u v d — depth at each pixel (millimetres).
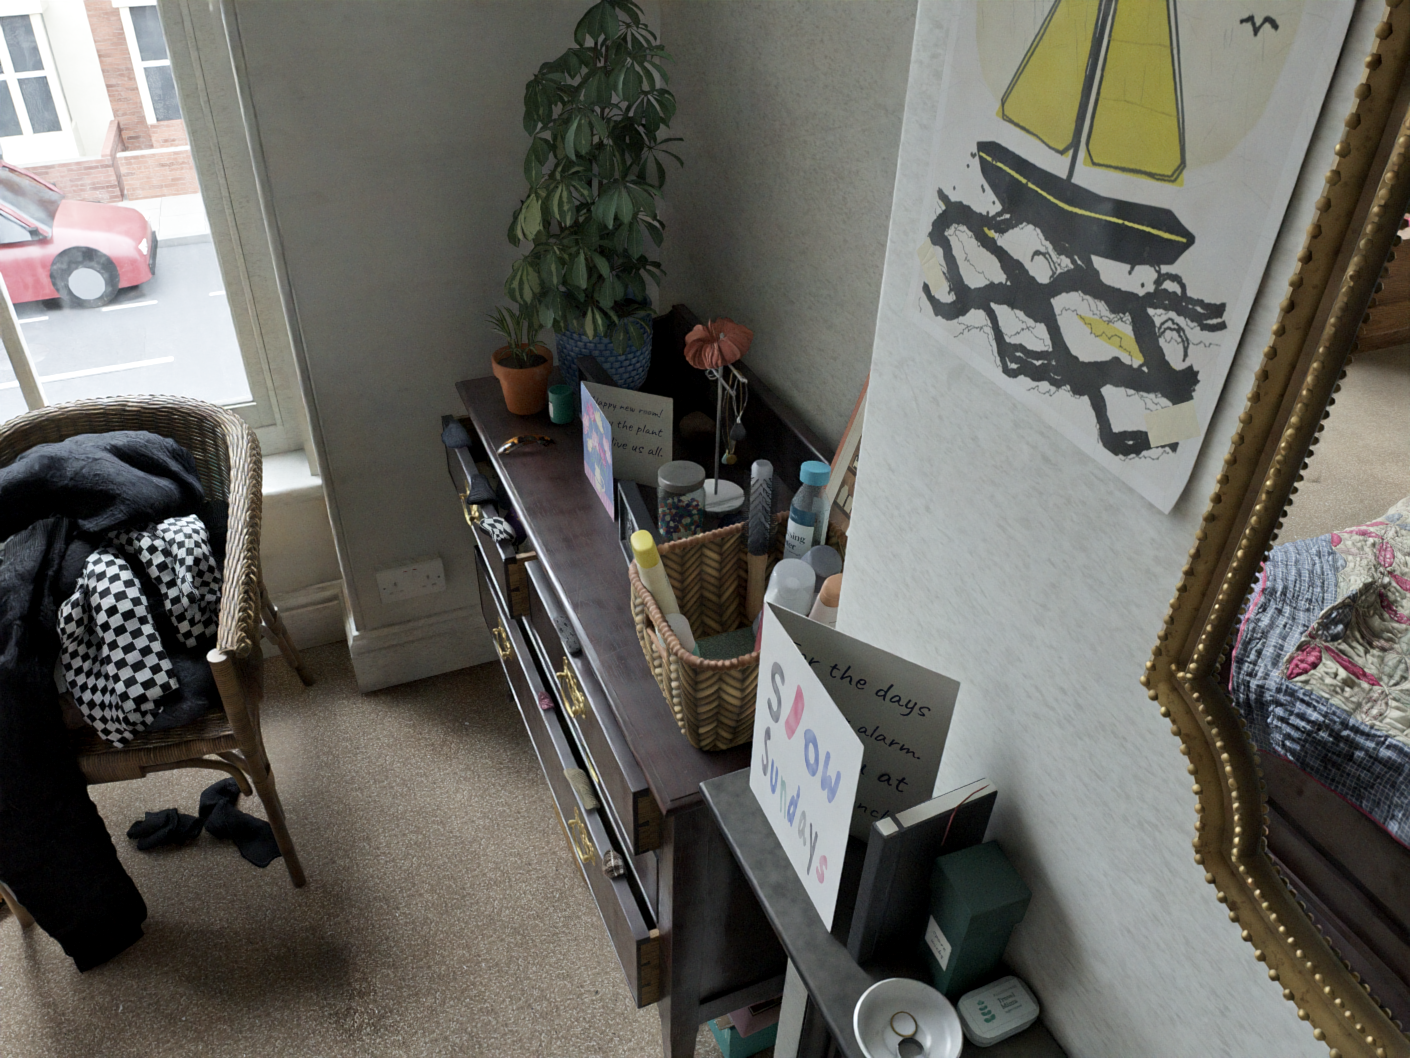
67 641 1577
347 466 2047
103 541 1693
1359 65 378
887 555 807
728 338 1396
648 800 1176
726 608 1313
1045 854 689
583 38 1546
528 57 1750
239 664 1724
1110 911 635
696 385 1899
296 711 2304
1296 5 393
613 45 1542
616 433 1579
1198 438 491
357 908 1894
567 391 1767
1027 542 638
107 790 2097
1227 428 476
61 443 1757
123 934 1791
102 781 1648
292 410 2286
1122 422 536
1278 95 410
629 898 1388
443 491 2170
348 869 1964
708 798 896
